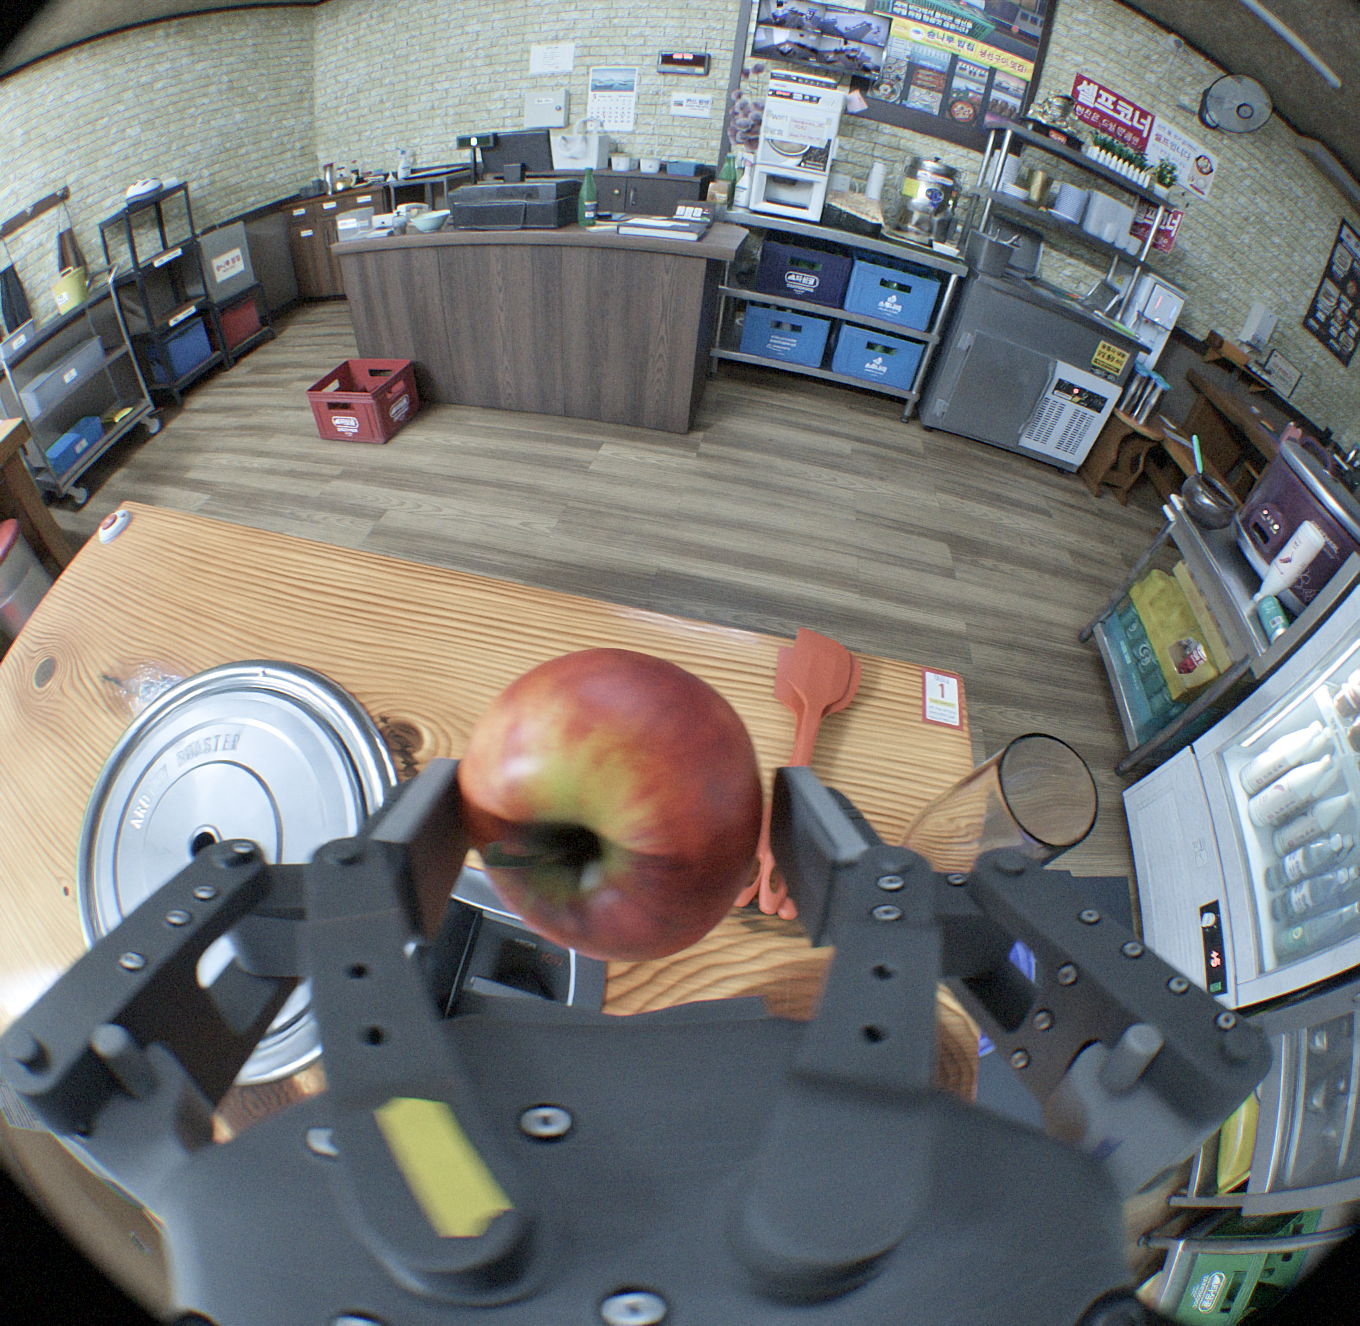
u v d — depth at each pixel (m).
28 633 0.343
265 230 2.381
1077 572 1.807
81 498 1.423
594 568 1.521
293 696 0.391
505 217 1.468
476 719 0.407
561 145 2.331
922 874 0.072
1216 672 1.039
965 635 1.516
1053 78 1.348
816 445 2.105
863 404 2.430
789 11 1.324
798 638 0.460
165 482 1.601
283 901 0.055
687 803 0.088
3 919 0.138
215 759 0.333
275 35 1.353
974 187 1.796
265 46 1.353
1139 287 1.773
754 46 1.483
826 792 0.102
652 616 0.498
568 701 0.092
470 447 1.860
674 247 1.470
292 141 2.153
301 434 1.862
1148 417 1.897
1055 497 2.154
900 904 0.065
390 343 1.846
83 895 0.208
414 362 1.909
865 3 1.308
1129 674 1.323
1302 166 0.941
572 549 1.561
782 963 0.314
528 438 1.926
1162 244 1.517
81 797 0.264
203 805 0.303
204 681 0.372
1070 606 1.670
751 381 2.433
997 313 1.831
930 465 2.136
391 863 0.071
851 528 1.775
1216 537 1.046
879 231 1.780
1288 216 1.230
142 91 0.770
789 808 0.105
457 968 0.316
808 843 0.092
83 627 0.376
